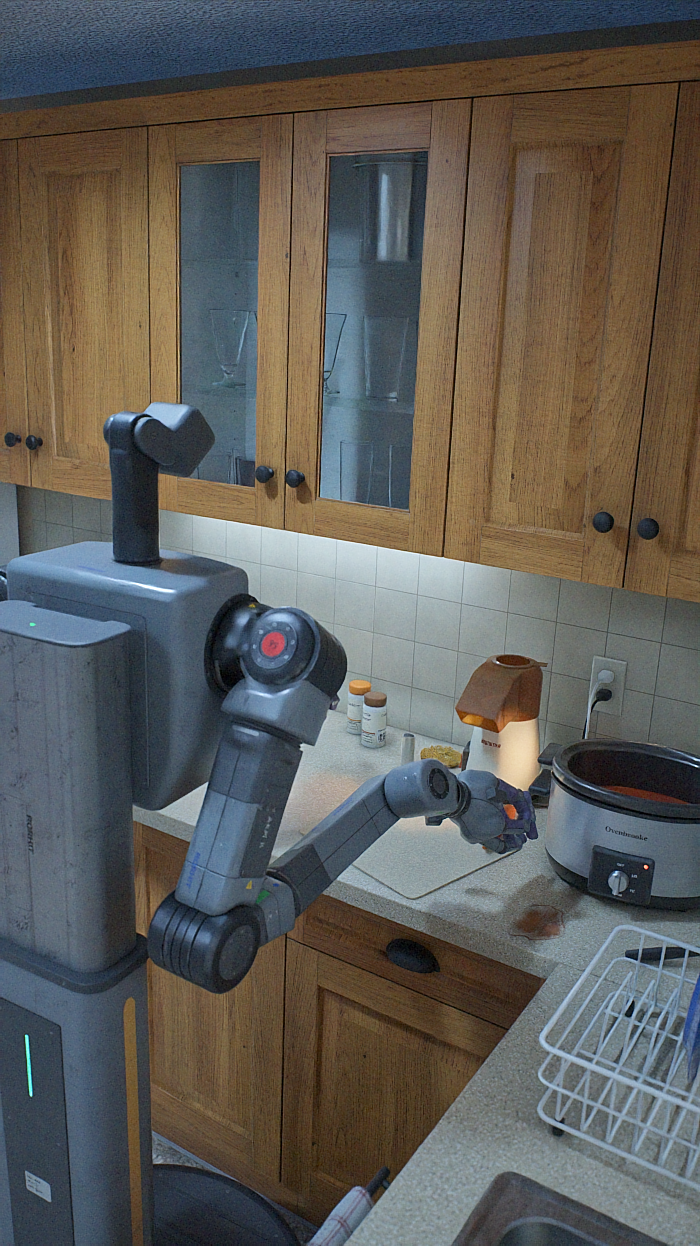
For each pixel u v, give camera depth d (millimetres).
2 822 1241
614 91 1478
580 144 1526
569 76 1500
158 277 2014
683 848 1575
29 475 2346
